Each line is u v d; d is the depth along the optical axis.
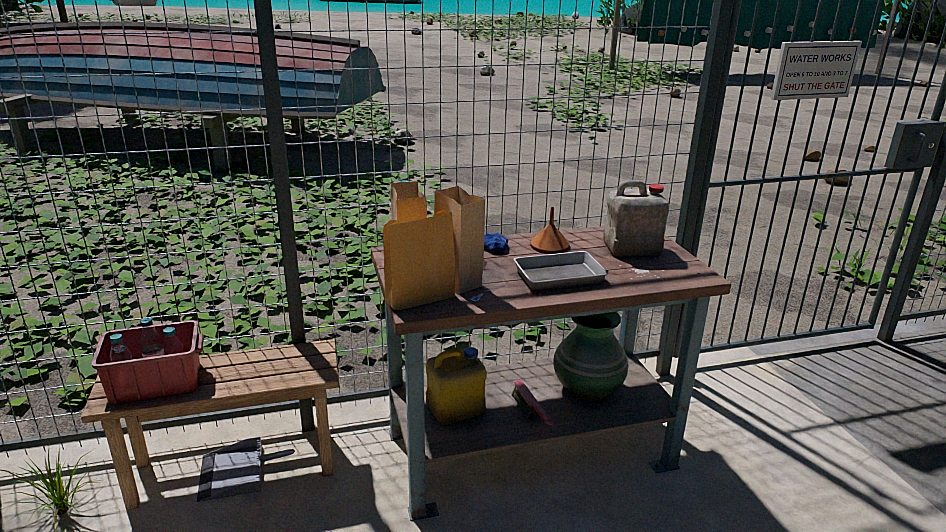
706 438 2.685
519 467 2.516
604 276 2.125
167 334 2.138
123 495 2.262
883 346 3.340
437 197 2.051
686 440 2.672
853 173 2.923
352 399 2.710
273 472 2.469
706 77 2.512
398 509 2.317
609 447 2.626
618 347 2.432
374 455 2.561
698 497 2.394
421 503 2.256
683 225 2.758
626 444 2.644
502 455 2.573
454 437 2.287
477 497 2.375
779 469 2.531
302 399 2.608
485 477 2.465
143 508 2.301
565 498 2.378
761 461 2.569
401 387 2.540
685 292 2.127
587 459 2.562
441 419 2.322
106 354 2.205
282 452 2.482
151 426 2.522
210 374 2.304
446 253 1.970
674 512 2.328
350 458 2.543
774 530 2.263
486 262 2.274
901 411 2.867
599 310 2.144
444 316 1.937
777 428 2.749
